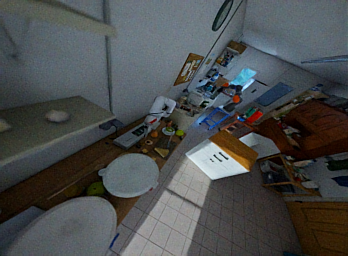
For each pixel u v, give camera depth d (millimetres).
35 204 535
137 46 546
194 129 2942
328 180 1862
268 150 1977
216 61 2324
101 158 800
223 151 1548
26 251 310
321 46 1521
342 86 2957
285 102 3927
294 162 2306
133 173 565
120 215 608
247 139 2137
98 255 345
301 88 3543
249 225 1577
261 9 1303
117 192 482
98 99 594
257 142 1917
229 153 1527
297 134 2756
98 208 425
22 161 505
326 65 2132
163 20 556
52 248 327
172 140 1190
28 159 522
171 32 664
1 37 242
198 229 1340
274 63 3405
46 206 542
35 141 292
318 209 1725
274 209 1920
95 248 353
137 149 958
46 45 308
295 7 1038
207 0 713
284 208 2008
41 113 359
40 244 325
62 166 685
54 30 300
